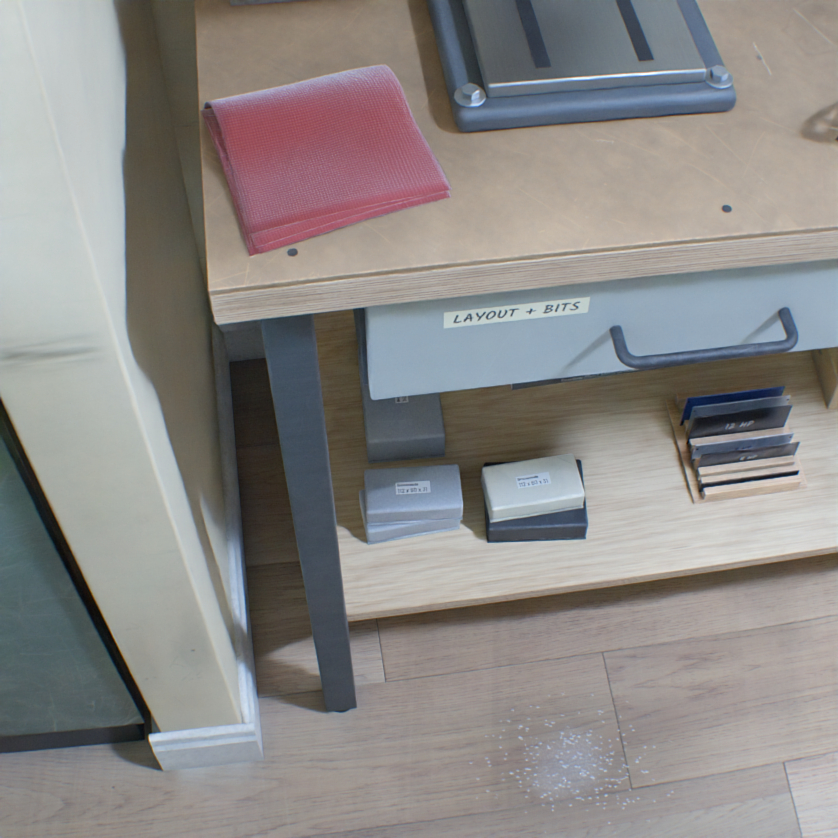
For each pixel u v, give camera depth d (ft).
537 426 5.505
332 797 5.307
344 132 3.172
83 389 3.170
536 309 3.262
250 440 6.240
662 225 3.073
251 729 5.134
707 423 5.314
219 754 5.269
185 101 5.096
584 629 5.720
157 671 4.608
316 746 5.427
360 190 3.097
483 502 5.309
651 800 5.294
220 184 3.139
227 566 5.457
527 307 3.250
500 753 5.411
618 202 3.111
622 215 3.089
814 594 5.805
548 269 3.076
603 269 3.104
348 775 5.359
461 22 3.358
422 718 5.495
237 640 5.332
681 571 5.160
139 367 3.388
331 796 5.309
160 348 3.929
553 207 3.100
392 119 3.192
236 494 5.884
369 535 5.142
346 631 4.815
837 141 3.212
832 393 5.459
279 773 5.361
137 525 3.746
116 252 3.176
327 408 5.550
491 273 3.059
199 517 4.523
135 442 3.395
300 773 5.362
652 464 5.407
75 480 3.503
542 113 3.198
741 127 3.258
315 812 5.271
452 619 5.747
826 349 5.499
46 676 4.672
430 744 5.432
